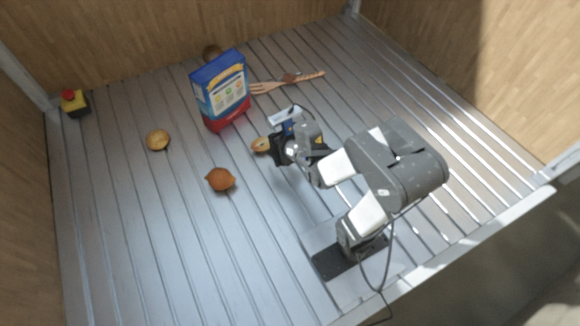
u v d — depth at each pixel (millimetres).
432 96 1064
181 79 1110
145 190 845
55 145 935
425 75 1128
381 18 1265
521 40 824
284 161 778
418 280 712
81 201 824
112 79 1090
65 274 714
